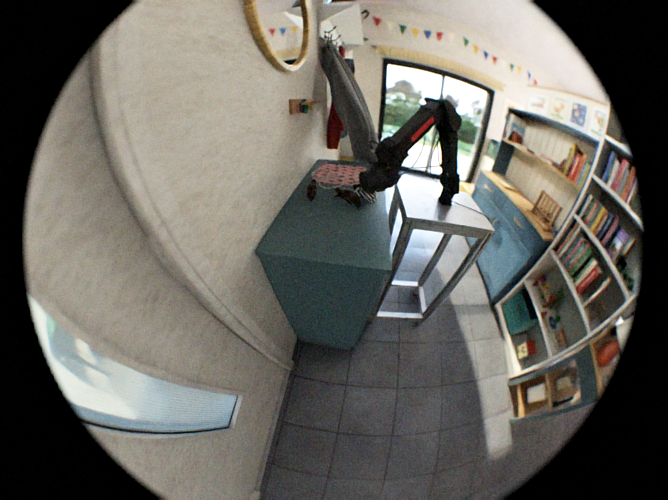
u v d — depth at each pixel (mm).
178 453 112
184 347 262
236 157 362
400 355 1047
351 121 920
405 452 530
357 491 342
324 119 1088
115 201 126
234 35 187
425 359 1002
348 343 990
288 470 456
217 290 340
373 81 2278
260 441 527
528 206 974
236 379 445
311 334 973
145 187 153
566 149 507
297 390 882
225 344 413
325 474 451
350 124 932
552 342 481
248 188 439
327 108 1112
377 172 469
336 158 1834
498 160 1372
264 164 495
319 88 842
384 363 1015
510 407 528
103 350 81
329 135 1221
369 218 620
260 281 569
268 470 435
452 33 1236
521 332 890
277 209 641
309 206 672
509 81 1406
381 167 477
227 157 331
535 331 790
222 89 244
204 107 222
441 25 1197
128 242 157
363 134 935
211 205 314
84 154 58
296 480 403
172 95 147
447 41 1394
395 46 1742
